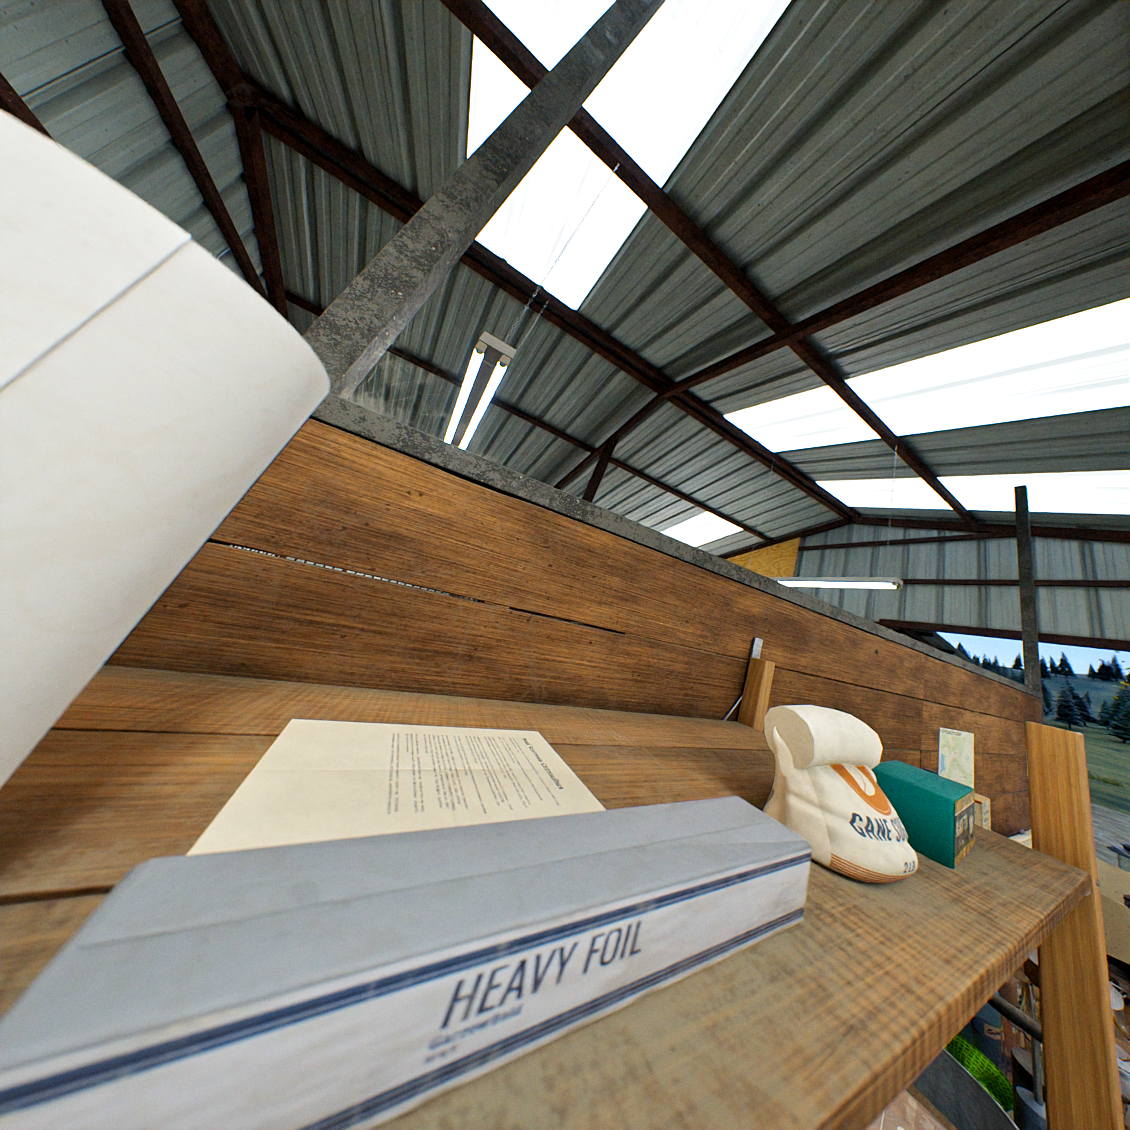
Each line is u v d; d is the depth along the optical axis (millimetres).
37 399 77
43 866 126
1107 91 922
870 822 247
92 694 248
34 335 75
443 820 200
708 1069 112
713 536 5748
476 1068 97
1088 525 3015
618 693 575
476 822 205
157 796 170
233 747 224
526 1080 99
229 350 104
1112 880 1388
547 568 532
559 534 550
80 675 106
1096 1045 305
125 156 1474
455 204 519
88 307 80
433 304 2668
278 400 125
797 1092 111
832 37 990
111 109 1368
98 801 160
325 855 114
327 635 387
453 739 311
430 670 436
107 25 1249
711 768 392
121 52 1331
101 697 247
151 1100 67
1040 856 357
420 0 1215
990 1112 485
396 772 238
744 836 188
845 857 237
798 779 276
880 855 234
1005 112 1015
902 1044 134
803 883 189
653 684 615
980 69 957
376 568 417
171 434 98
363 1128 83
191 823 159
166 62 1433
